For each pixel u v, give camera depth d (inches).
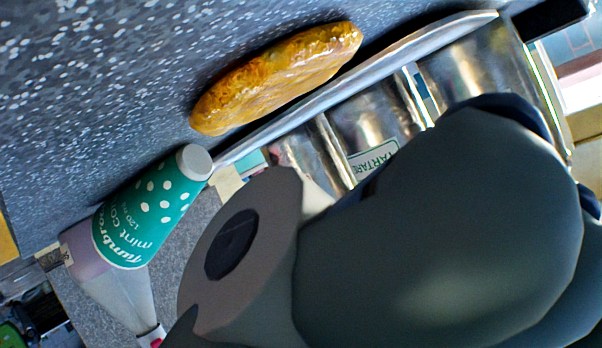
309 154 21.19
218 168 22.57
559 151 12.87
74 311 45.13
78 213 11.82
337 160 21.63
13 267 114.78
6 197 5.14
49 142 4.19
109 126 5.05
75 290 45.74
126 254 11.44
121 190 11.25
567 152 13.41
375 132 17.04
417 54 12.67
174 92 5.23
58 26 2.19
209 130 6.59
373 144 17.22
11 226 7.45
